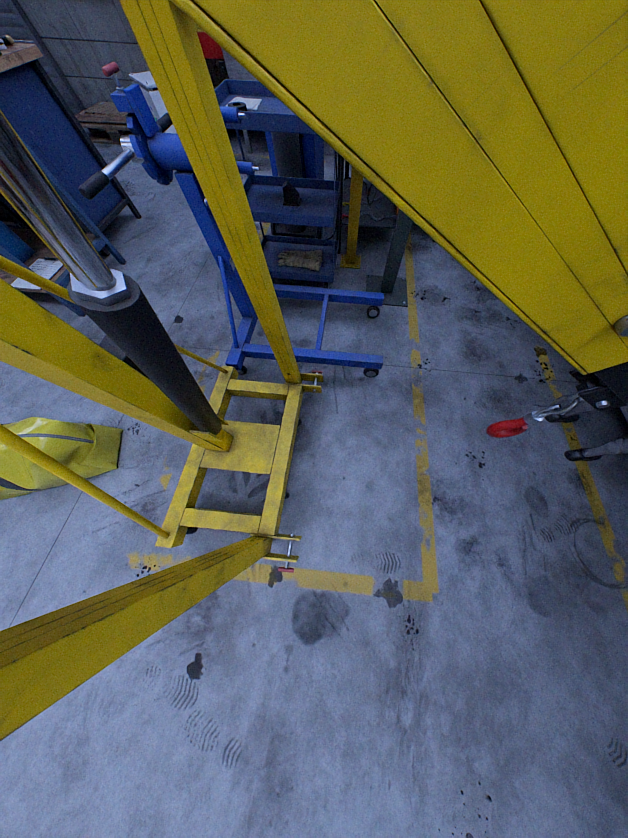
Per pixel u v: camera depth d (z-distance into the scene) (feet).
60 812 2.301
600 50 0.275
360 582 3.156
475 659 2.848
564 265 0.505
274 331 2.635
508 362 4.821
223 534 3.368
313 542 3.348
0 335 1.004
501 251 0.491
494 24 0.267
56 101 4.814
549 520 3.540
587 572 3.261
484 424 4.205
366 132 0.353
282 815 2.321
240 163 2.732
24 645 0.673
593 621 3.030
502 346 5.003
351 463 3.850
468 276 5.988
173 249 6.212
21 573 3.120
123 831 2.261
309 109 0.339
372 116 0.338
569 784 2.445
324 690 2.705
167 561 3.213
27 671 0.642
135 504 3.514
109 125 8.546
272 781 2.412
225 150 1.338
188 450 3.886
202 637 2.882
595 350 0.734
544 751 2.539
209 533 3.369
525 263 0.509
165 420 2.007
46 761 2.437
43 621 0.790
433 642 2.907
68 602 3.000
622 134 0.332
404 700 2.684
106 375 1.469
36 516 3.416
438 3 0.259
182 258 6.057
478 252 0.497
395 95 0.319
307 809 2.340
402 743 2.543
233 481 3.687
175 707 2.622
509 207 0.421
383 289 5.507
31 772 2.404
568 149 0.350
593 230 0.442
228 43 0.295
